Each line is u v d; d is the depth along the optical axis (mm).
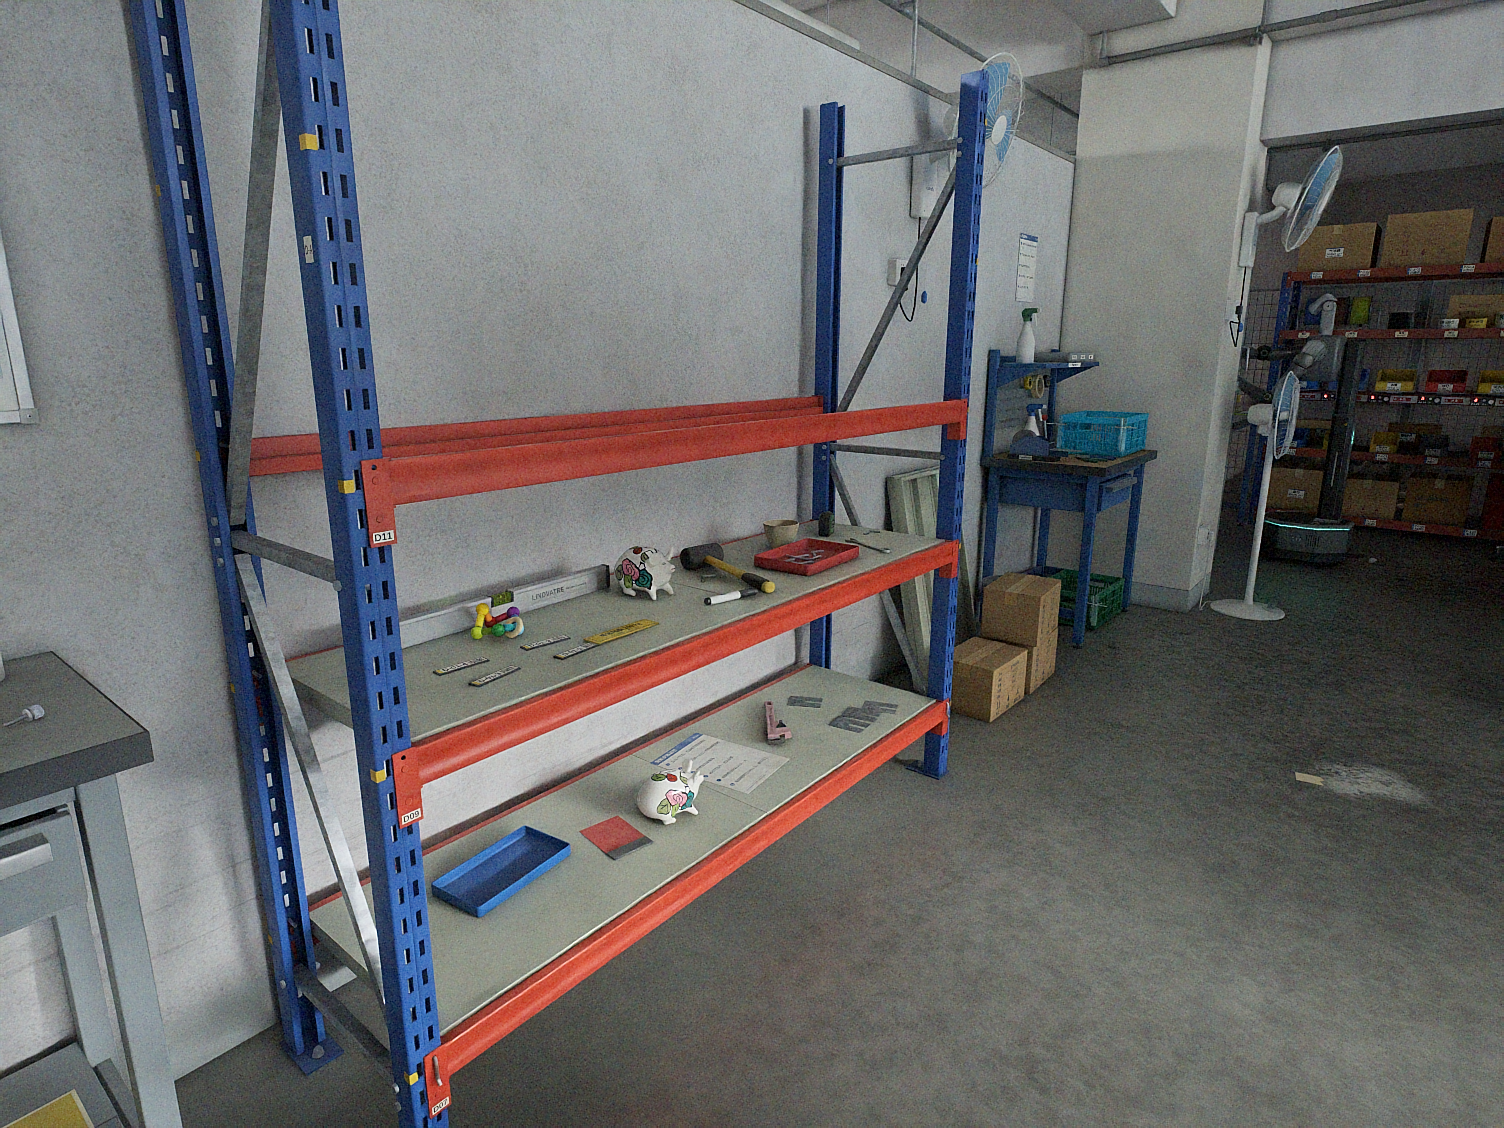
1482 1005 1726
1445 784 2600
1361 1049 1618
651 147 2095
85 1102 1274
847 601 2041
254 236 1137
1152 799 2514
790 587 1975
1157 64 3922
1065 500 3737
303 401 1547
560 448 1307
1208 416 4048
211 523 1380
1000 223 3675
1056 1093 1522
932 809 2460
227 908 1576
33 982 1358
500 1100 1508
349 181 1010
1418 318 5651
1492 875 2151
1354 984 1783
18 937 1334
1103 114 4102
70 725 1049
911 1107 1494
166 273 1356
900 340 3165
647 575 1864
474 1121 1467
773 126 2435
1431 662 3609
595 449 1361
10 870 942
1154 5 3709
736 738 2324
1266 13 3673
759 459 2613
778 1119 1471
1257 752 2806
